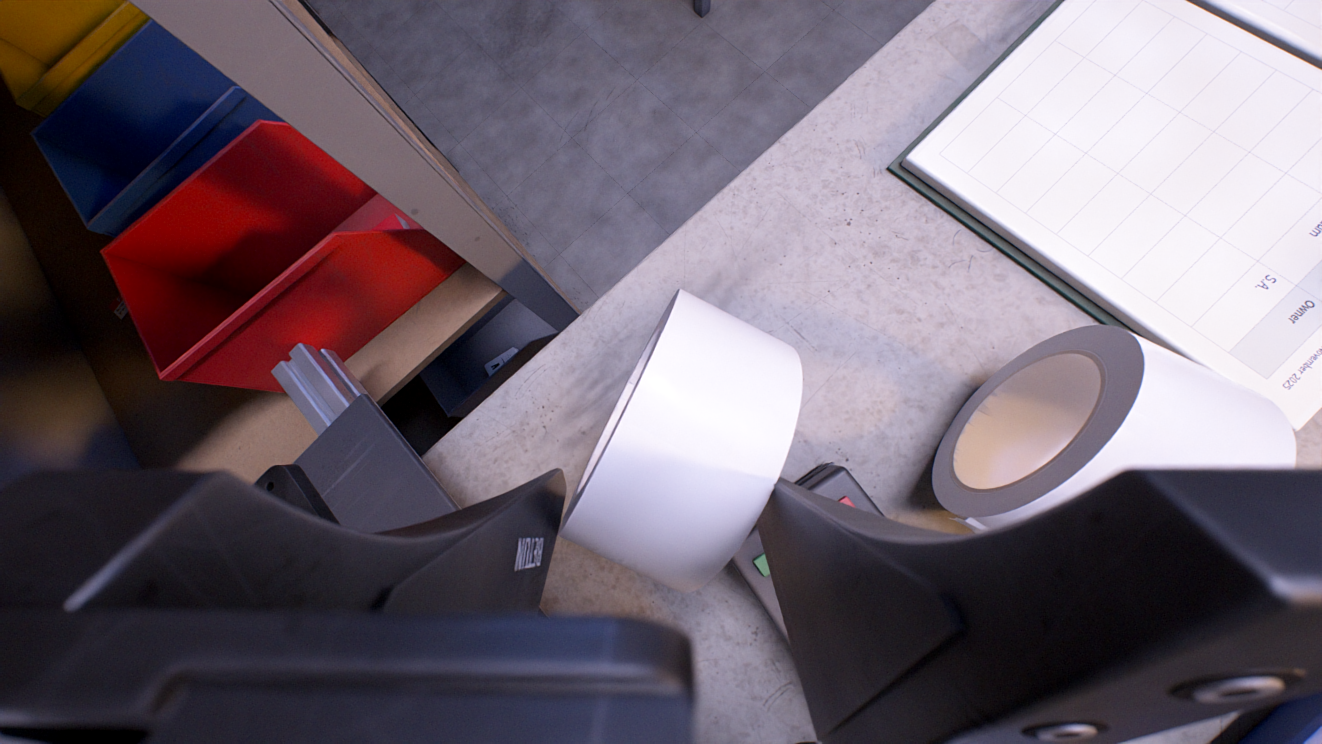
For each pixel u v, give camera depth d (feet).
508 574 0.314
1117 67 0.839
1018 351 0.820
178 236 1.125
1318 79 0.780
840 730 0.278
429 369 2.374
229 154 1.054
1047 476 0.528
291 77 0.567
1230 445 0.457
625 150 4.548
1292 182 0.760
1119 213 0.795
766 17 4.548
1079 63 0.852
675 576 0.431
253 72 0.539
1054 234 0.807
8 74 1.246
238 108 1.112
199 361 0.995
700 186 4.346
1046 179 0.825
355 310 1.173
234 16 0.492
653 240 4.329
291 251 1.353
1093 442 0.496
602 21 4.867
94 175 1.240
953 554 0.168
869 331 0.868
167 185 1.126
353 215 1.383
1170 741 0.691
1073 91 0.844
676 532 0.394
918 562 0.190
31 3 1.325
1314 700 0.644
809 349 0.881
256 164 1.107
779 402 0.406
